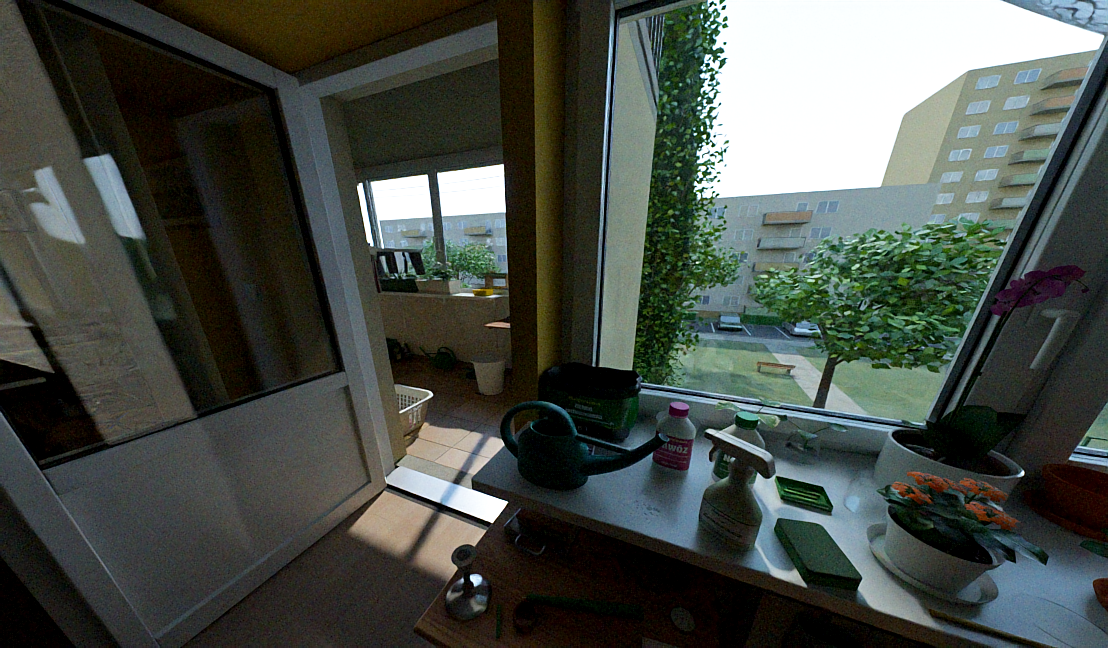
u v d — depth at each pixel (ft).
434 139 7.404
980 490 1.339
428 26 2.634
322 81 3.259
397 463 5.547
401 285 9.799
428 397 6.669
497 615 1.758
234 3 2.422
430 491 4.856
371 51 2.906
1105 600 1.299
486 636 1.674
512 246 2.381
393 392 5.341
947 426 1.689
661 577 1.841
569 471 1.942
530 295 2.450
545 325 2.660
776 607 2.008
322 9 2.498
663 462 2.128
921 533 1.360
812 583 1.415
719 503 1.601
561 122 2.410
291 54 3.046
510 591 1.900
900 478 1.879
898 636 1.783
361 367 4.534
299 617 3.161
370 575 3.580
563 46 2.270
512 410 2.081
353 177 4.244
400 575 3.580
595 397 2.393
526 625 1.667
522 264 2.394
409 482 5.053
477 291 8.784
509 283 2.490
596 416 2.455
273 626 3.084
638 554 2.126
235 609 3.234
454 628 1.710
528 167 2.150
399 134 7.105
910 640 1.810
